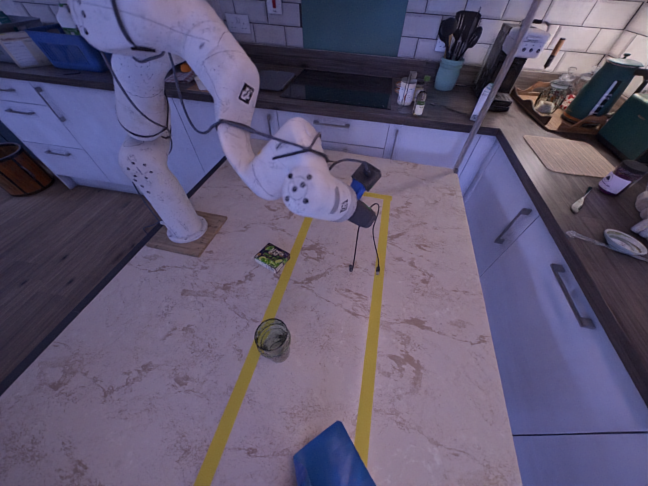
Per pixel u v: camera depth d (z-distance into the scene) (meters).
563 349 0.658
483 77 1.319
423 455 0.478
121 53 0.395
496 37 1.246
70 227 1.804
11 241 1.698
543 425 0.682
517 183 0.968
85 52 1.300
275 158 0.353
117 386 0.531
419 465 0.468
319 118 1.257
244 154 0.401
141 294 0.674
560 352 0.666
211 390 0.534
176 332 0.611
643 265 0.625
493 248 1.061
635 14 1.192
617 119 1.005
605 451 0.524
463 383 0.564
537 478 0.674
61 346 0.579
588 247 0.658
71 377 0.538
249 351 0.589
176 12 0.326
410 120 1.166
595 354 0.575
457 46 1.364
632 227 0.693
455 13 1.293
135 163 0.567
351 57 1.508
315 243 0.821
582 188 0.839
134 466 0.451
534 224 0.840
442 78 1.386
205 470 0.451
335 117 1.239
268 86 1.315
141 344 0.589
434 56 1.443
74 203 1.971
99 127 1.539
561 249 0.689
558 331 0.682
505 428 0.512
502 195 1.058
